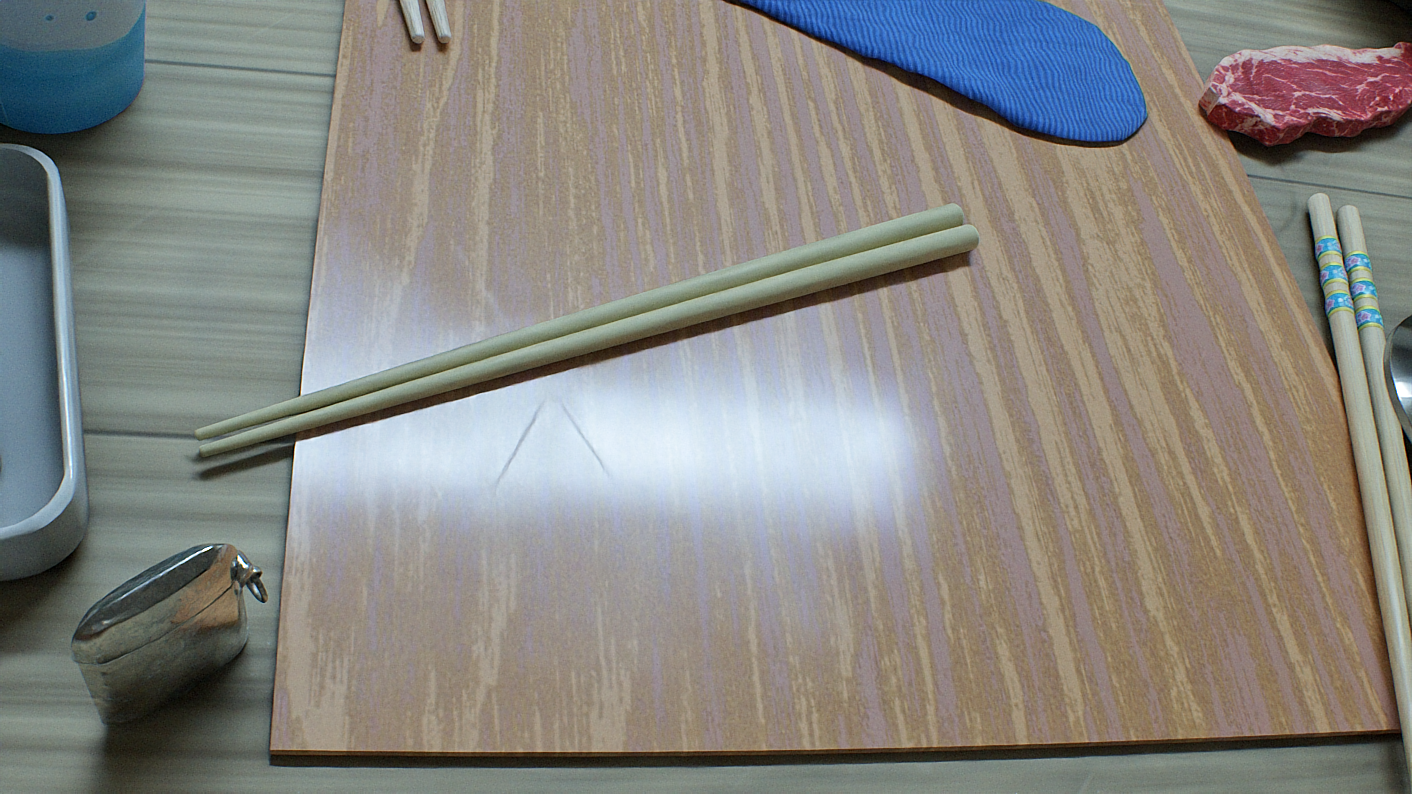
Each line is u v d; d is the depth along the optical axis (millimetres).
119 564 279
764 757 288
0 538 253
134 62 347
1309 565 351
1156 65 476
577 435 323
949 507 335
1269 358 396
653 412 332
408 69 385
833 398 347
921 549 326
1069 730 305
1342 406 392
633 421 329
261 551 289
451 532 299
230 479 298
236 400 310
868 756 294
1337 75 488
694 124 398
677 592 303
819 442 338
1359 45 529
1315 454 377
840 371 353
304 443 304
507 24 406
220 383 312
